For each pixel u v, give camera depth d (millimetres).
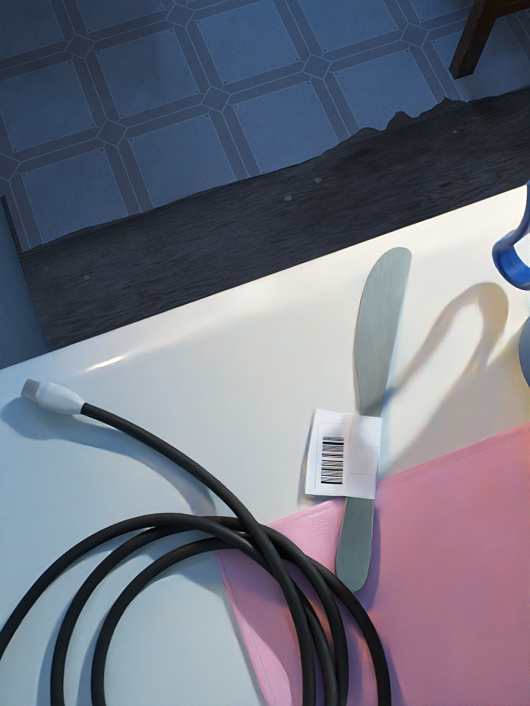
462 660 373
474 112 1540
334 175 1496
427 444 407
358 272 438
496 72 1566
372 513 391
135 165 1500
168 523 384
